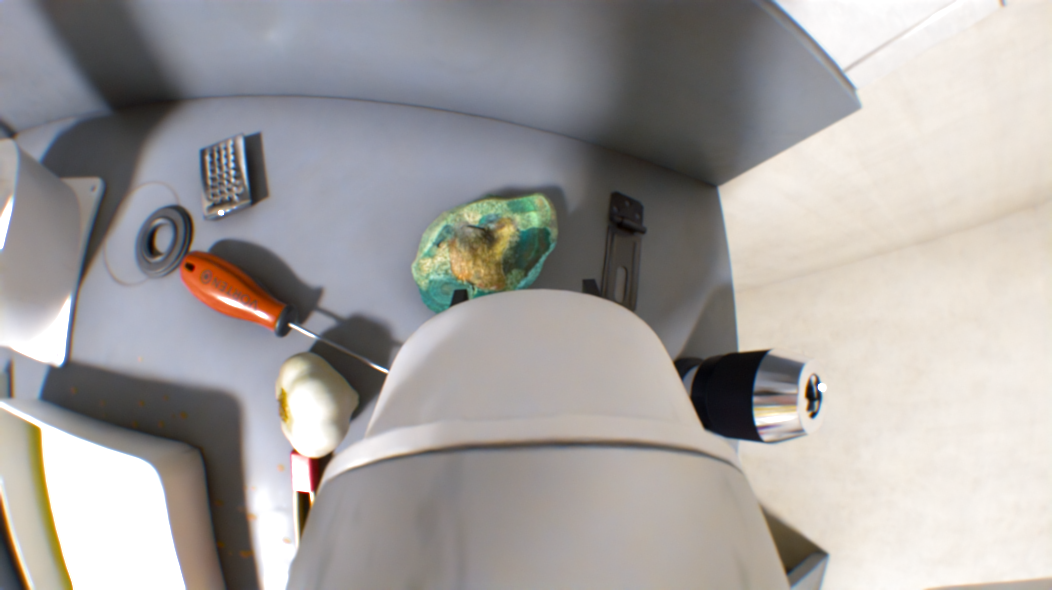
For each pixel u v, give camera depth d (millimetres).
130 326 124
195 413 134
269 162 171
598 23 143
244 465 139
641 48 156
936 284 358
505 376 58
